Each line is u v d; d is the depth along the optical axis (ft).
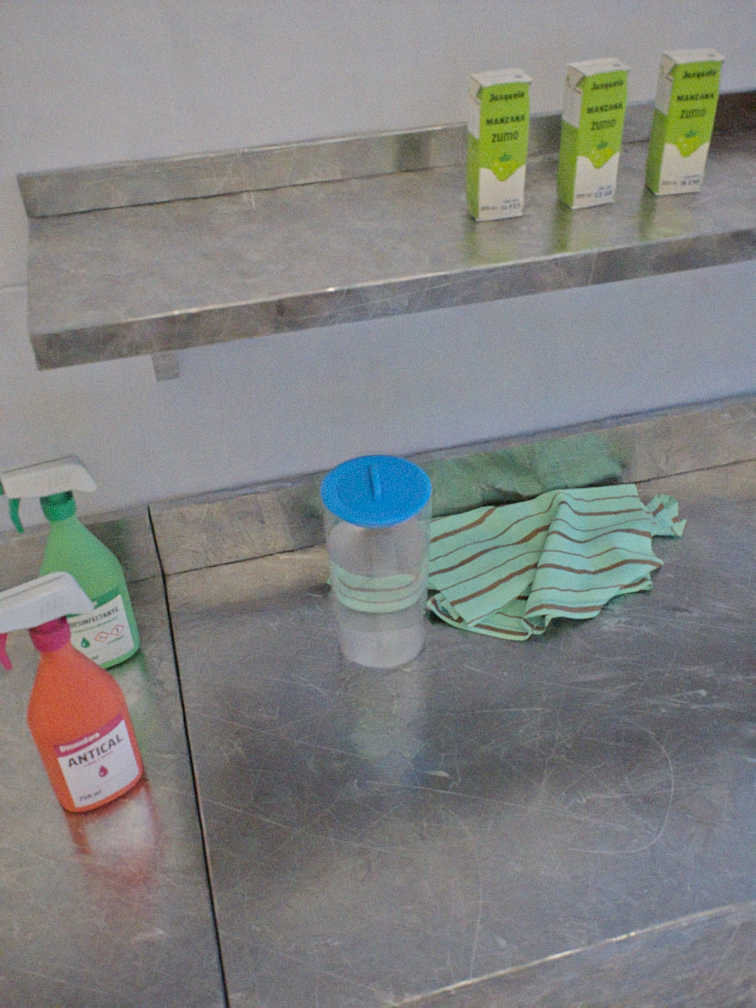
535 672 3.542
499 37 3.132
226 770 3.248
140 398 3.569
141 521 3.792
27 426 3.517
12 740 3.366
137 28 2.842
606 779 3.184
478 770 3.223
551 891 2.889
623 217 2.932
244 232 2.917
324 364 3.689
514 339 3.851
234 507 3.871
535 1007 3.376
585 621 3.732
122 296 2.615
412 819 3.087
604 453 4.227
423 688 3.497
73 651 2.842
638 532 4.024
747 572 3.919
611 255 2.792
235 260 2.770
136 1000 2.676
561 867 2.948
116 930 2.831
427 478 3.266
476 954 2.750
